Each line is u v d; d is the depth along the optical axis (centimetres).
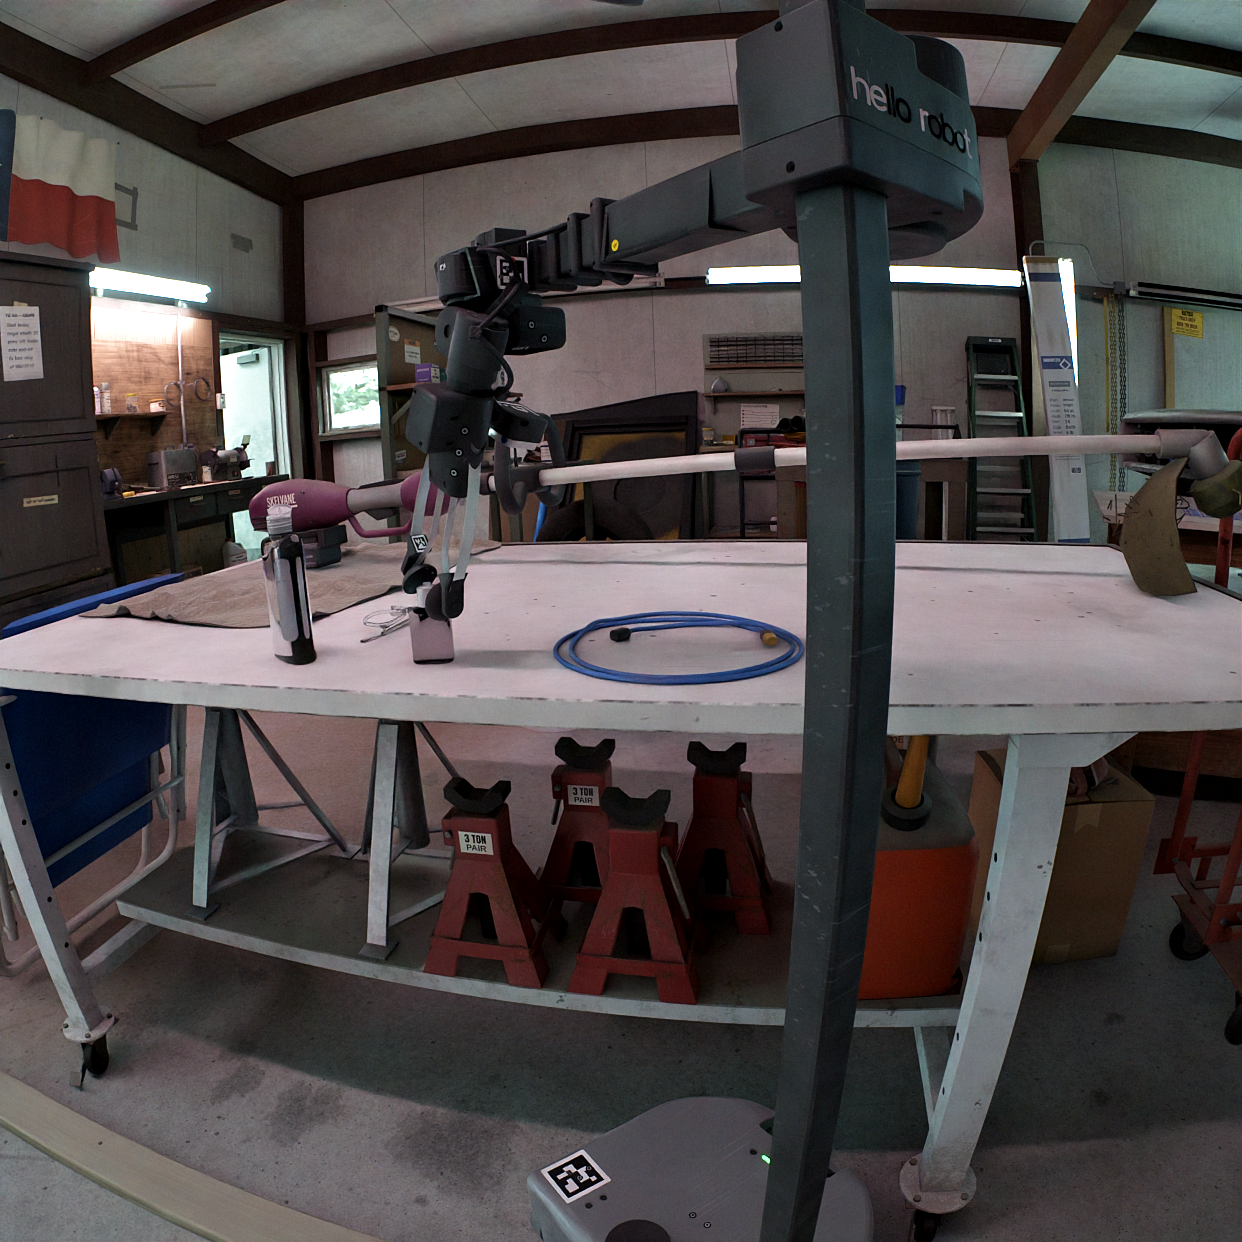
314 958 114.7
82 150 367.2
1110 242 503.1
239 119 469.0
